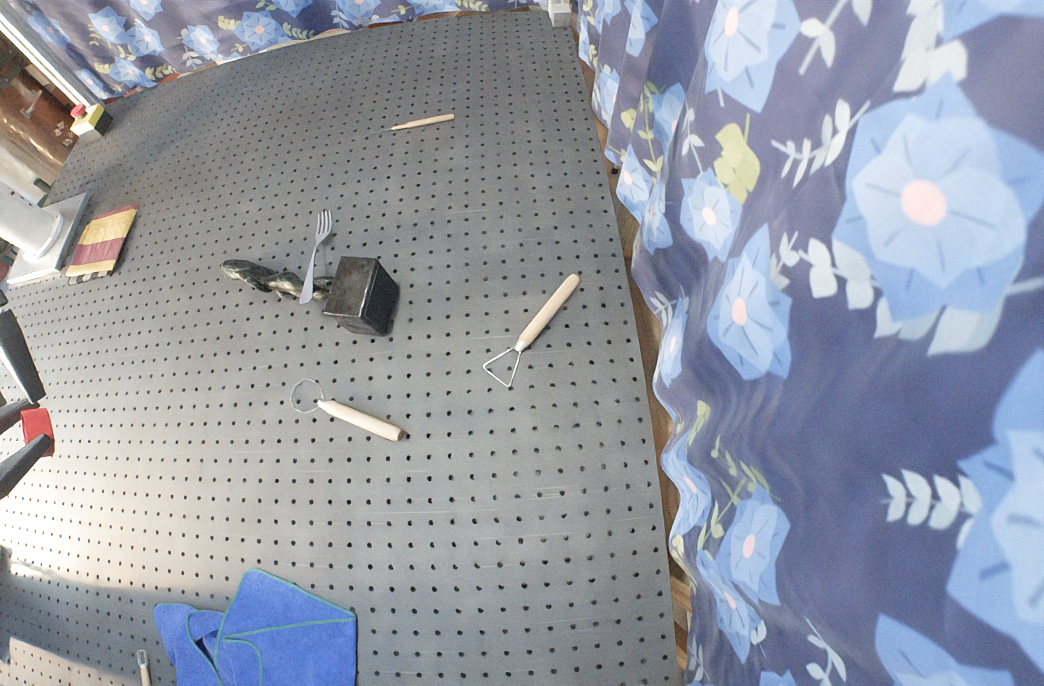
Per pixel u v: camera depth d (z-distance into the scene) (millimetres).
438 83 666
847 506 179
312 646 383
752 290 248
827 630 171
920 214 122
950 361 109
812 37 167
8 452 448
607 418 472
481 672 382
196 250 559
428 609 405
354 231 560
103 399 479
